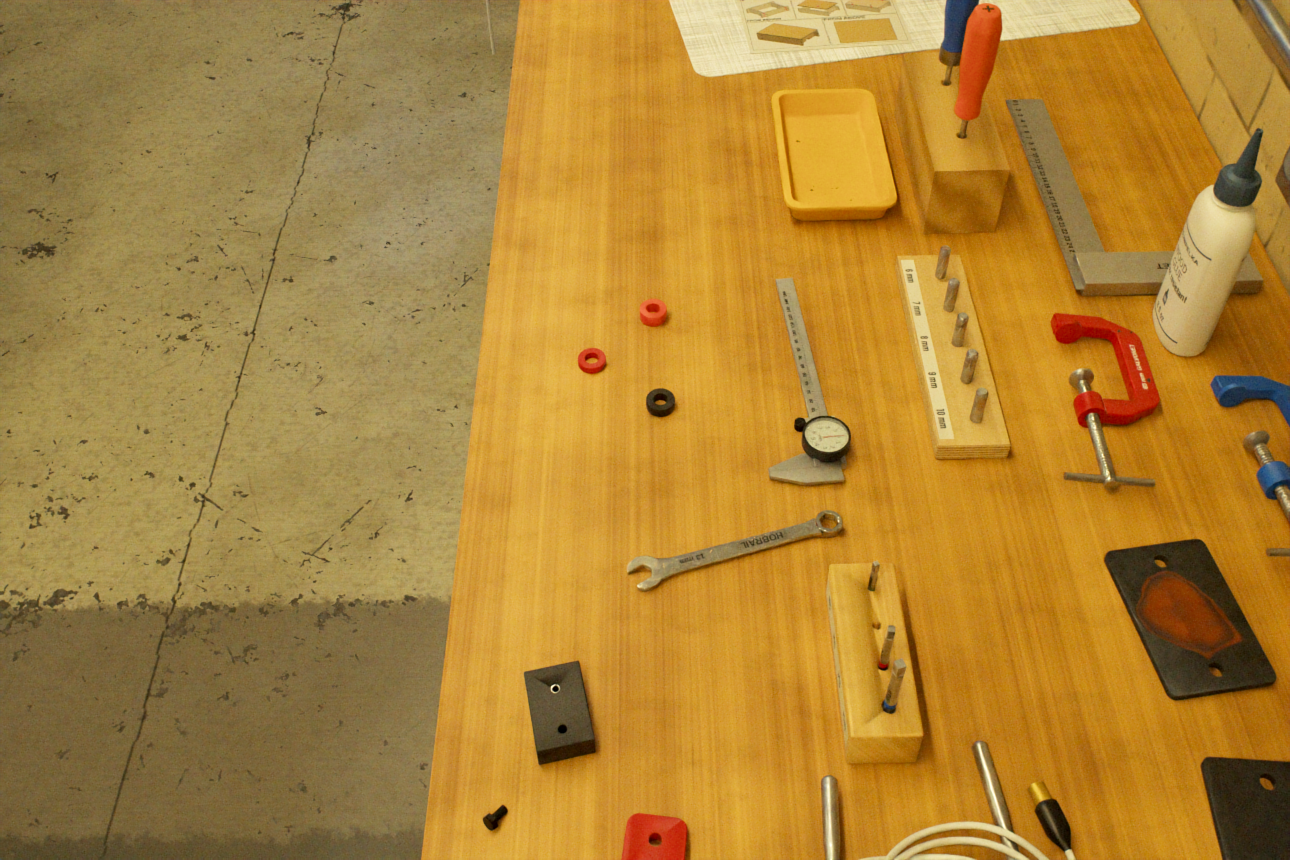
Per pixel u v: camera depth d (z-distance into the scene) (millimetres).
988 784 786
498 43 3072
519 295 1114
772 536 924
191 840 1724
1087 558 913
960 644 867
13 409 2275
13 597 1999
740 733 824
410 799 1759
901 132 1254
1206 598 881
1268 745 812
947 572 907
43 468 2180
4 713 1860
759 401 1024
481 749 820
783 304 1095
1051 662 856
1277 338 1062
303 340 2383
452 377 2311
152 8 3209
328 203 2662
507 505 956
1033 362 1048
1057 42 1375
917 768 806
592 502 956
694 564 910
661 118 1292
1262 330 1069
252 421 2246
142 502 2125
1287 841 763
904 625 836
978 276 1121
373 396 2282
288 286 2487
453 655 868
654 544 929
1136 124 1271
